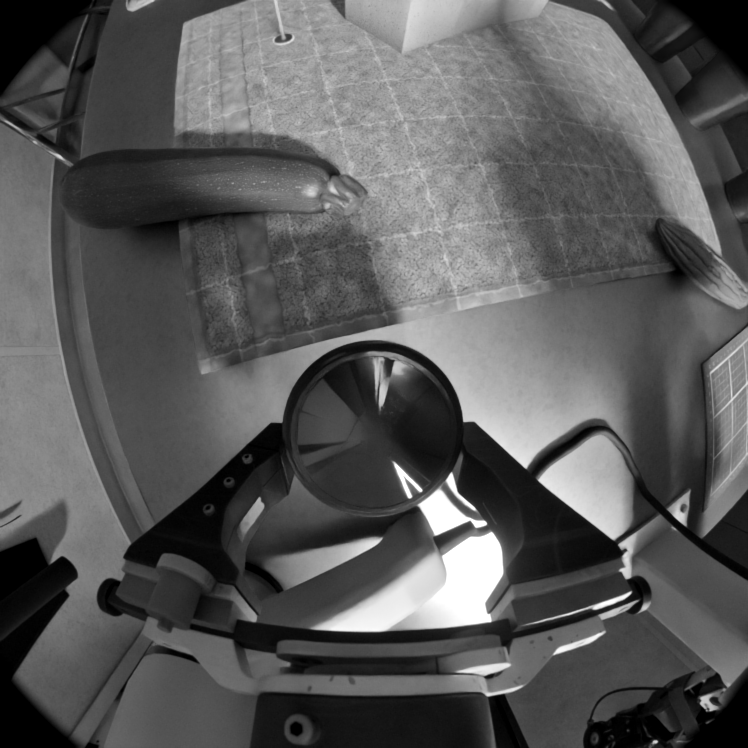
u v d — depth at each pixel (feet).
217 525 0.284
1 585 1.109
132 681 0.239
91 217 0.391
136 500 3.454
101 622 2.049
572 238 0.591
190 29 0.459
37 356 2.445
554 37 0.537
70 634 1.572
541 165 0.573
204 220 0.534
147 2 0.411
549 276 0.594
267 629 0.214
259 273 0.553
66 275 3.079
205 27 0.464
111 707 3.145
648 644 2.906
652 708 0.522
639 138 0.584
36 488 2.011
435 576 0.472
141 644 2.368
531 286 0.593
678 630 0.451
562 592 0.221
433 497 0.626
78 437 2.905
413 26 0.438
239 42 0.485
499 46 0.535
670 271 0.635
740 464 0.726
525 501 0.316
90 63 2.518
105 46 0.432
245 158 0.413
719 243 0.649
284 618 0.419
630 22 0.550
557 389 0.629
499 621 0.220
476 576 0.653
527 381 0.621
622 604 0.206
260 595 0.527
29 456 2.042
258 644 0.200
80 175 0.336
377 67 0.525
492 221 0.576
